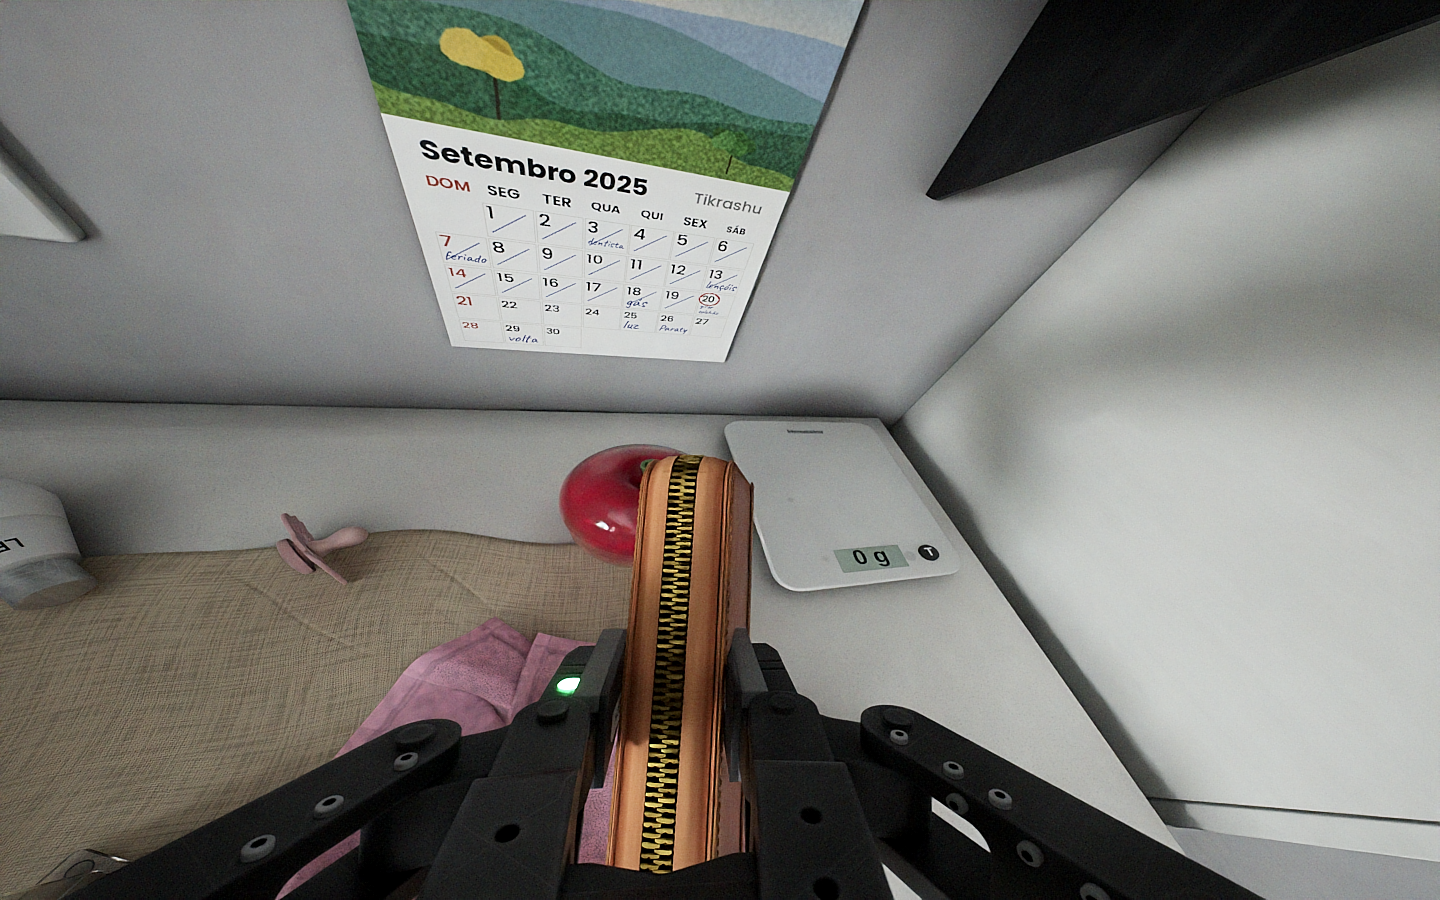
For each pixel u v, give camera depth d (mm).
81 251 253
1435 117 215
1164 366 314
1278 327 263
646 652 99
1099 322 353
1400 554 225
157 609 252
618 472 269
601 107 234
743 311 375
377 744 69
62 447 307
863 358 456
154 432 329
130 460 311
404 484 344
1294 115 257
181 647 242
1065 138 222
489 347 356
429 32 200
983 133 267
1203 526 295
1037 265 388
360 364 354
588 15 204
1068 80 221
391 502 331
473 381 390
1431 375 217
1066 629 377
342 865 65
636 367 410
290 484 324
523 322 341
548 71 218
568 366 394
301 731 229
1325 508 247
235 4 186
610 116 238
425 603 286
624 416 455
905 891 236
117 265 263
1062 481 380
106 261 260
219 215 250
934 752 71
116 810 197
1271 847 699
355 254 281
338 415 377
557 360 386
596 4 201
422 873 66
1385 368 229
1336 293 243
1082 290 365
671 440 445
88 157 219
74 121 207
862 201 309
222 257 269
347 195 252
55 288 267
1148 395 323
